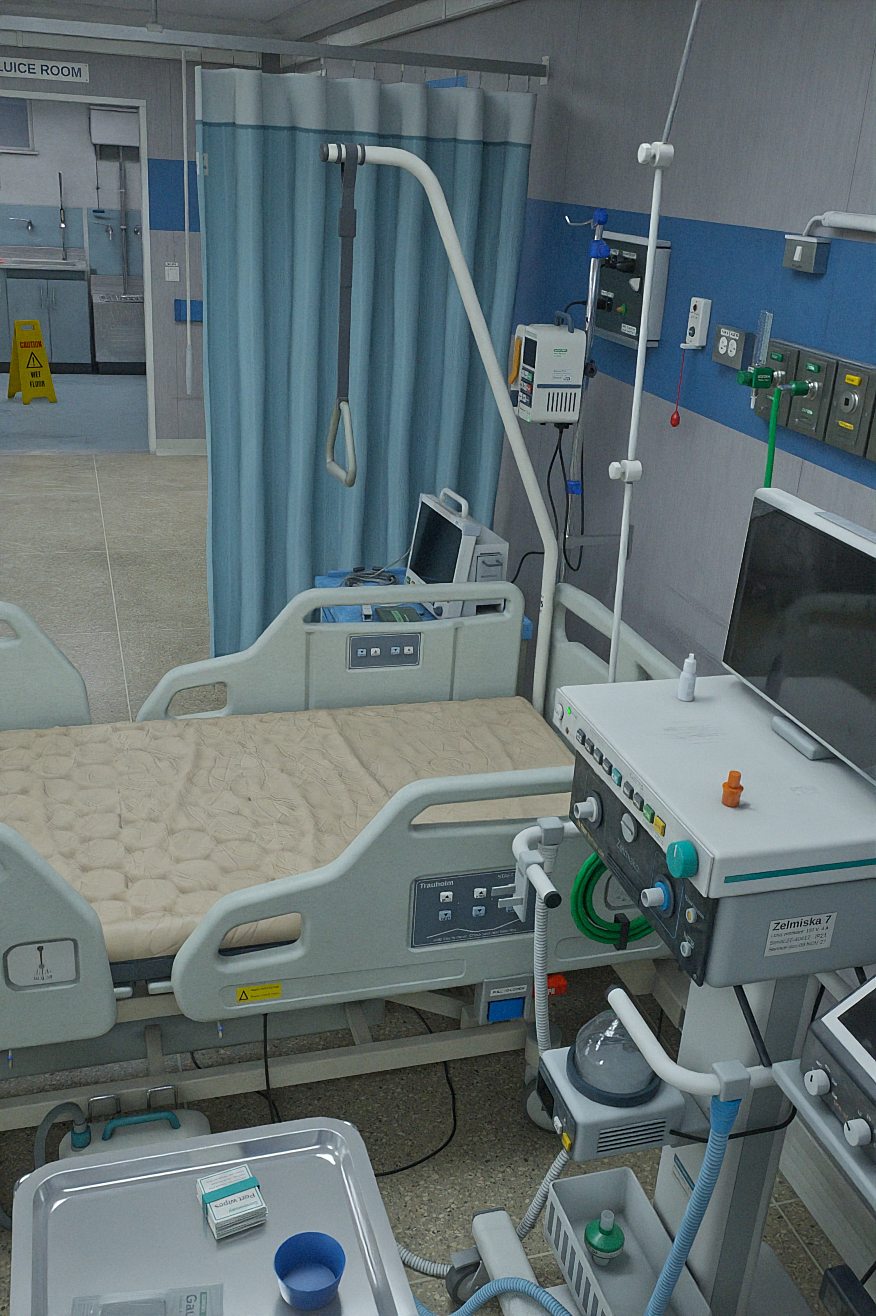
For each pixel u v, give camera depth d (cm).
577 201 331.4
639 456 304.3
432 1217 234.4
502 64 341.9
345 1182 119.4
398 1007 291.9
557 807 252.0
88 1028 197.7
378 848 200.6
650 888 153.8
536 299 363.9
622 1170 203.8
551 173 347.5
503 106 348.9
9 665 268.9
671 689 174.2
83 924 190.0
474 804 250.5
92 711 432.4
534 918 216.4
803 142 230.4
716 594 271.7
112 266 1072.2
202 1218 114.5
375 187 340.2
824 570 151.1
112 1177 117.6
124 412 911.8
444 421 373.5
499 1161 248.6
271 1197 117.4
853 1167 120.5
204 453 802.7
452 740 278.3
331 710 288.1
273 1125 123.4
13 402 921.2
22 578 557.3
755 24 243.6
